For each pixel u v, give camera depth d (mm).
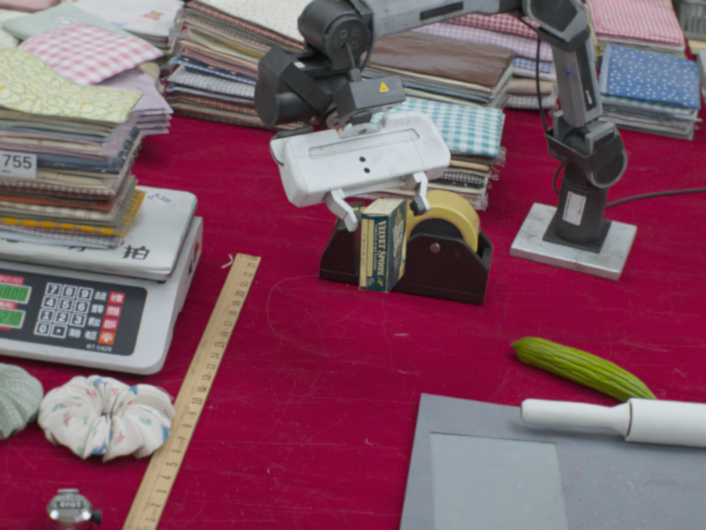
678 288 2321
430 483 1839
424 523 1775
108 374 1981
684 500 1858
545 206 2463
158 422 1850
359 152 2011
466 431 1935
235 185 2447
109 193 2003
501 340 2149
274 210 2392
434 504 1806
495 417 1967
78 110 1964
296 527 1768
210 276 2210
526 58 2766
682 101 2753
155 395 1878
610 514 1822
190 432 1889
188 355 2038
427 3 2049
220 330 2086
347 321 2148
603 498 1847
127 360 1967
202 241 2290
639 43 2989
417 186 2039
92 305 2010
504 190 2529
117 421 1834
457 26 2749
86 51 2534
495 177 2565
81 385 1884
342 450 1901
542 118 2321
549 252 2339
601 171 2299
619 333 2196
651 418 1925
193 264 2174
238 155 2535
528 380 2072
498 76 2578
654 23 3042
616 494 1856
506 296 2249
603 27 2992
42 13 2686
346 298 2199
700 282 2343
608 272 2317
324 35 1987
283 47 2567
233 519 1768
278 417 1944
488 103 2571
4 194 2011
